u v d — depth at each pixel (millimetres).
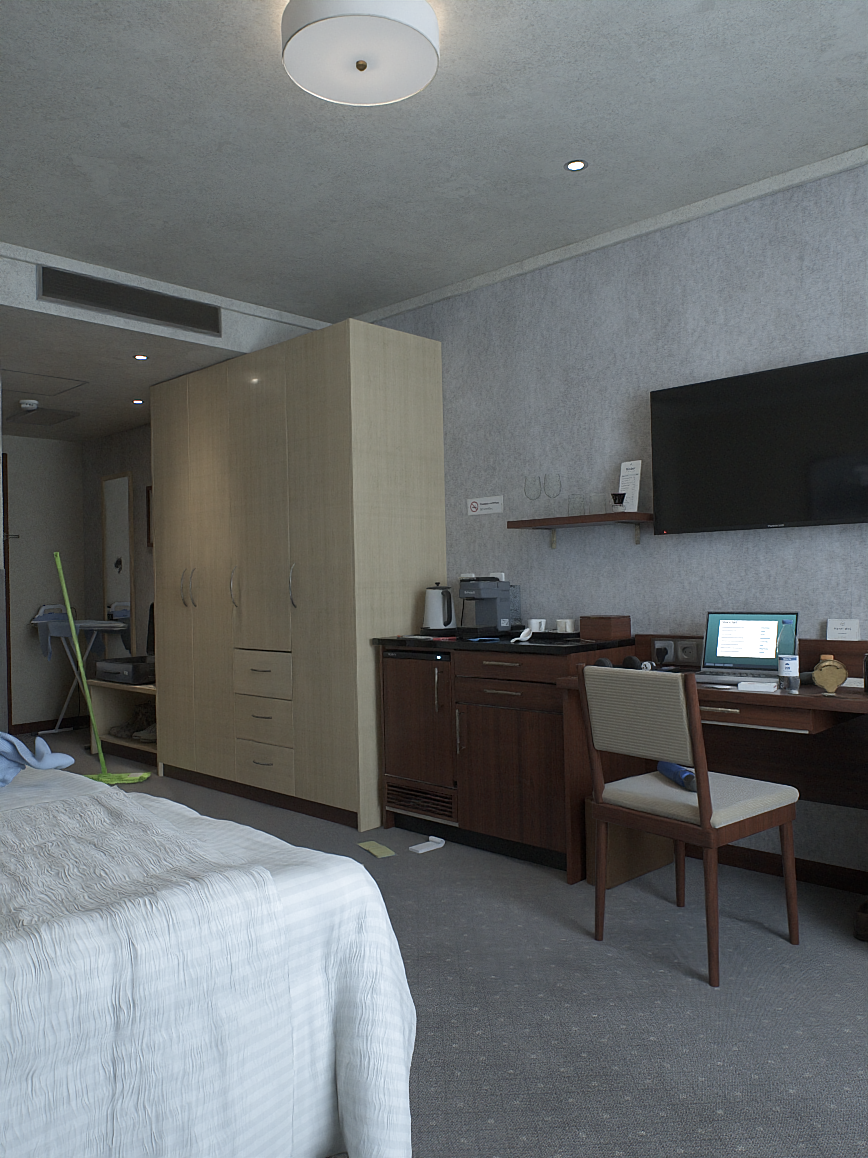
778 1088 1883
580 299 3790
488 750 3492
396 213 3430
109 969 1183
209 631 4744
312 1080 1458
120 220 3431
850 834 3036
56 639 6964
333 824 4038
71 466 7084
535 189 3245
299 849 1674
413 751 3785
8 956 1122
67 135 2772
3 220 3400
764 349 3232
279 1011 1372
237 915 1337
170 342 4274
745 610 3292
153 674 5553
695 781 2567
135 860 1528
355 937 1509
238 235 3610
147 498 6360
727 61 2453
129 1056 1191
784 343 3181
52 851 1598
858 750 2984
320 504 4079
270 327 4613
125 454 6636
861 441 2889
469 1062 2018
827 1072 1938
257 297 4400
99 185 3126
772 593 3220
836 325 3054
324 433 4055
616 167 3083
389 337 4103
